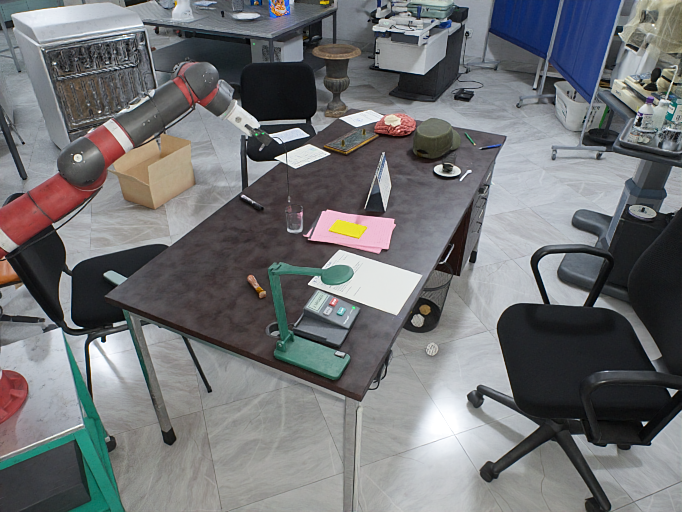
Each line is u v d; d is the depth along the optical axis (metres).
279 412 2.115
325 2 5.194
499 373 2.288
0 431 1.312
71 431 1.323
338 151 2.356
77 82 3.630
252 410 2.122
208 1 5.409
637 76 2.721
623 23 4.850
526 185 3.697
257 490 1.844
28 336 2.456
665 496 1.834
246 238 1.798
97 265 2.117
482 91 5.333
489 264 2.936
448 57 5.161
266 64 3.237
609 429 1.551
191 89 1.385
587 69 3.892
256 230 1.839
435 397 2.180
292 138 3.158
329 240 1.771
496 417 2.101
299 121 4.647
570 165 3.960
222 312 1.491
